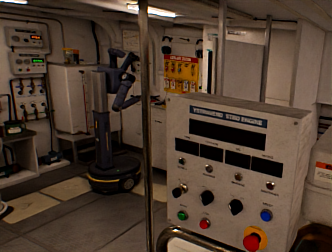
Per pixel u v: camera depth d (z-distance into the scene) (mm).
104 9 2531
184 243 1867
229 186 629
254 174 597
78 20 3664
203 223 665
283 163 565
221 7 1302
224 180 630
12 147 3234
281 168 566
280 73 2549
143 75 1483
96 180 2917
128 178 3061
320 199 842
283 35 2463
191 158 653
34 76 3303
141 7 1394
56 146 3689
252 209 618
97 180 2915
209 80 1447
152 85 3802
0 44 2960
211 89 1402
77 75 3420
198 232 696
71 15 3150
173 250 1794
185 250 1804
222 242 674
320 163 816
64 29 3526
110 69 2781
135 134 4125
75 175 3319
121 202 2868
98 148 2939
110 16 2877
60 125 3539
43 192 2906
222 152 613
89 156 3798
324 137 952
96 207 2744
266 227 614
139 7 1395
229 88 1539
